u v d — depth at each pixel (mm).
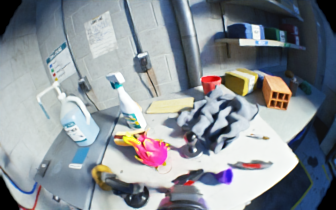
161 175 284
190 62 659
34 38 343
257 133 304
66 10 380
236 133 261
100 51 639
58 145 499
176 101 602
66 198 194
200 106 447
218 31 638
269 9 401
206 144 324
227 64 776
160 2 514
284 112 398
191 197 89
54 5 287
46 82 612
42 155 426
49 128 594
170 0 510
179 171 284
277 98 414
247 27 402
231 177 212
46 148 497
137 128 476
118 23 559
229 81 704
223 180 199
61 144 503
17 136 213
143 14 551
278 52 702
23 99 328
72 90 757
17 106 257
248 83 594
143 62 657
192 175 249
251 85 612
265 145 254
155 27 611
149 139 300
